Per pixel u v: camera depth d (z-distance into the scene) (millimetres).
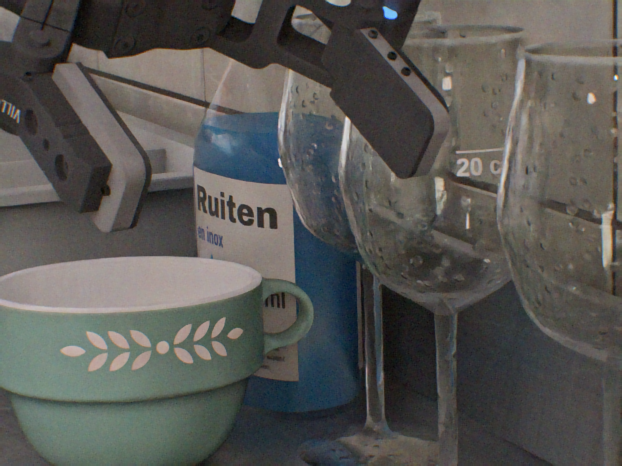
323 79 471
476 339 788
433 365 831
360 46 454
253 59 475
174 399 704
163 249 914
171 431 709
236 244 813
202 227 844
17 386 707
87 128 396
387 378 877
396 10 474
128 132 393
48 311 691
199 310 698
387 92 448
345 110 463
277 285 754
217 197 823
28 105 402
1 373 715
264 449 772
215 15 458
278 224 793
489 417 785
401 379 866
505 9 797
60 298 790
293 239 792
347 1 461
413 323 846
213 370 706
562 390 723
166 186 891
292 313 800
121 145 389
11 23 1656
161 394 695
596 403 700
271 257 798
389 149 451
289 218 791
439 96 451
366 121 457
